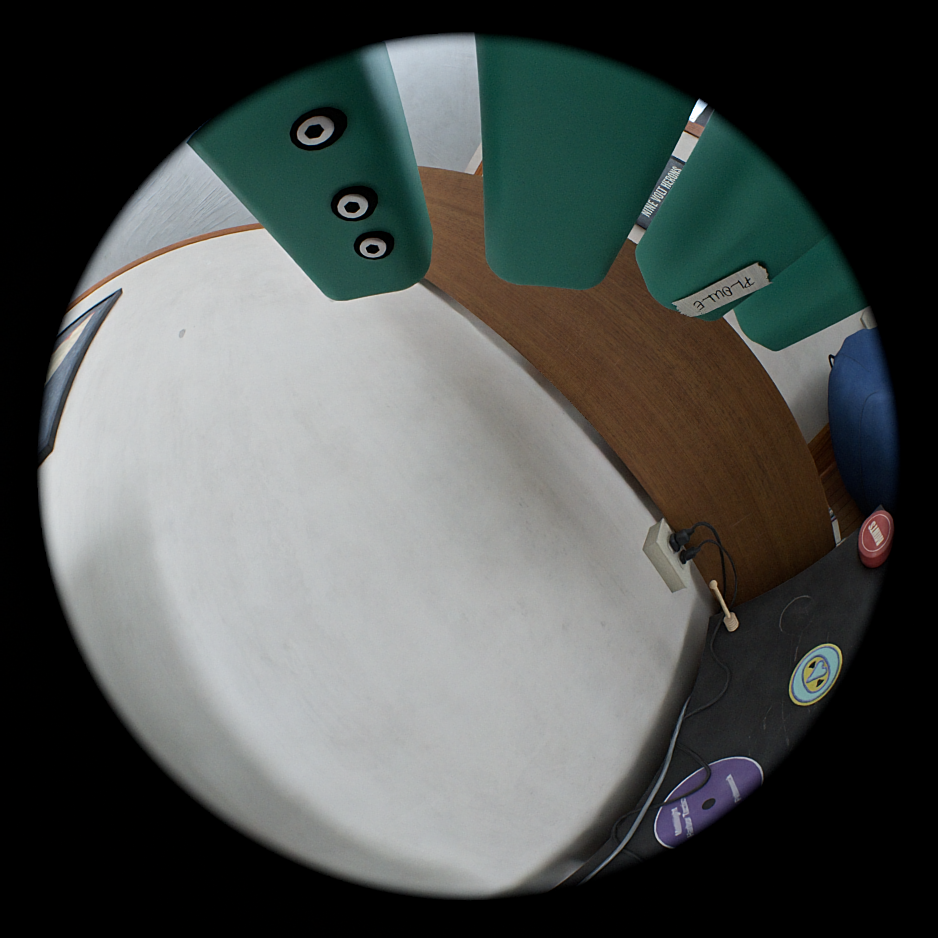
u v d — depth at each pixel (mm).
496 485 319
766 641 136
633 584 320
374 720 135
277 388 263
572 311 387
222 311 285
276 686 118
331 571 193
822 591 85
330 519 217
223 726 69
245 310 309
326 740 107
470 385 412
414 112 466
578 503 363
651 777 126
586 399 438
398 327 434
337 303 412
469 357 463
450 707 163
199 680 82
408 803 88
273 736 88
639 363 348
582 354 409
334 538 210
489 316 501
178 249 333
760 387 215
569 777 132
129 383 142
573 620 254
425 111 479
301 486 220
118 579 68
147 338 180
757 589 268
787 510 213
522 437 391
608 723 184
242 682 105
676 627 306
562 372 449
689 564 355
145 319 185
